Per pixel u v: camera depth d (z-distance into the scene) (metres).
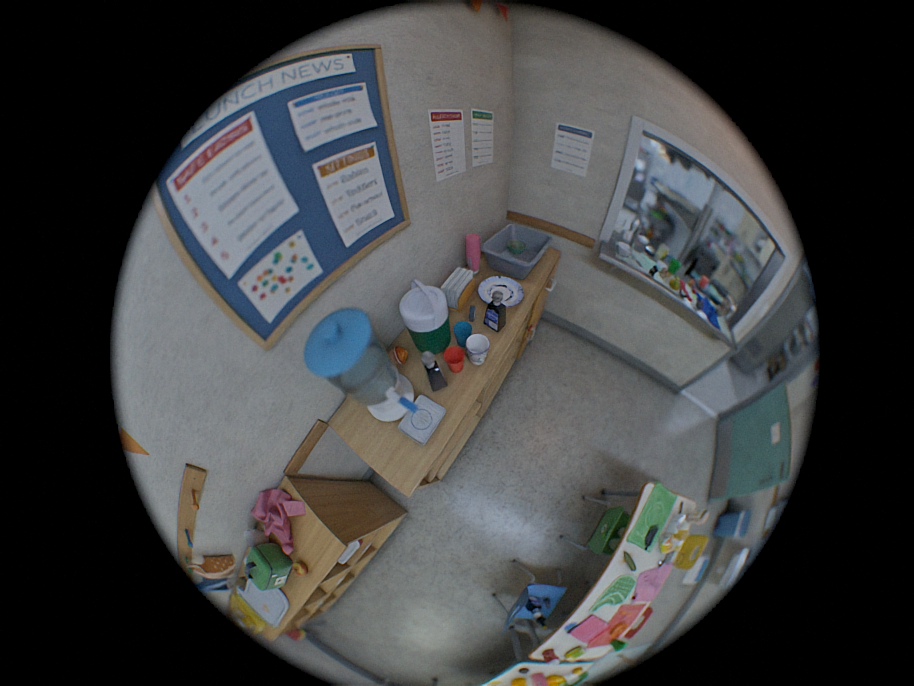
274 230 0.285
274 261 0.321
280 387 0.475
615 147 0.544
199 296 0.182
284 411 0.510
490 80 0.394
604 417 1.379
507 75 0.406
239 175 0.135
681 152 0.313
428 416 0.711
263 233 0.263
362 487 1.040
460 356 0.785
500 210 1.170
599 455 1.239
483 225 1.093
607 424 1.348
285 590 0.249
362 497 0.912
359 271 0.581
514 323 0.905
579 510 1.057
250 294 0.299
